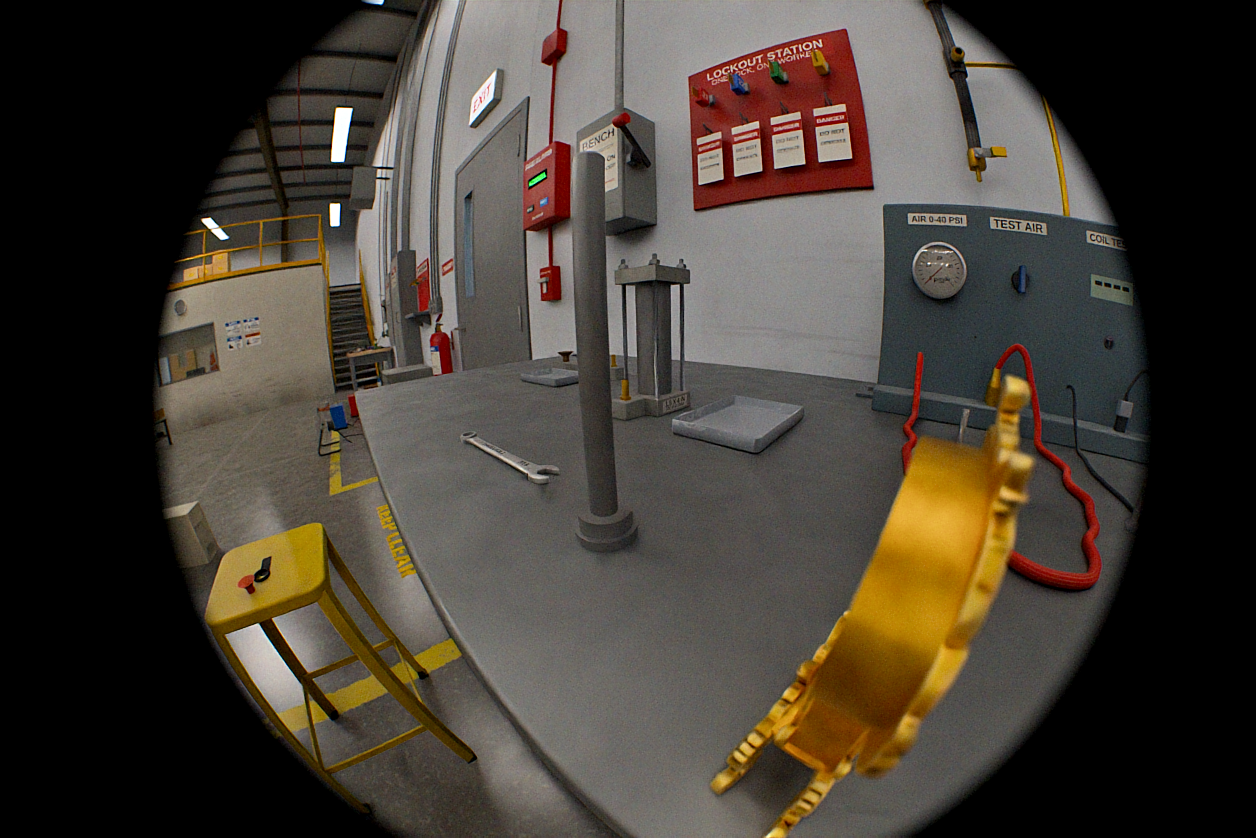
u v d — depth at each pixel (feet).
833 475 0.822
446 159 6.217
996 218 0.916
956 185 1.367
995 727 0.166
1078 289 0.728
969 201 1.346
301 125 13.557
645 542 0.603
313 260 15.618
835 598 0.432
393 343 11.275
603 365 0.530
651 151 2.683
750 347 2.630
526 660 0.351
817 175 1.907
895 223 1.239
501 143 4.389
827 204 1.961
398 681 1.530
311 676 1.605
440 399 1.786
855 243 1.919
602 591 0.481
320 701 1.635
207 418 11.095
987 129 1.085
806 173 1.951
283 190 21.175
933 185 1.465
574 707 0.294
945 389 1.265
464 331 6.485
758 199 2.271
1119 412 0.621
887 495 0.699
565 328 4.164
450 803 1.358
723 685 0.320
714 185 2.428
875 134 1.583
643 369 1.410
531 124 3.842
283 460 7.421
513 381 2.251
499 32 4.015
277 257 26.103
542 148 3.780
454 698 2.376
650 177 2.742
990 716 0.182
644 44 2.413
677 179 2.668
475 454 1.007
